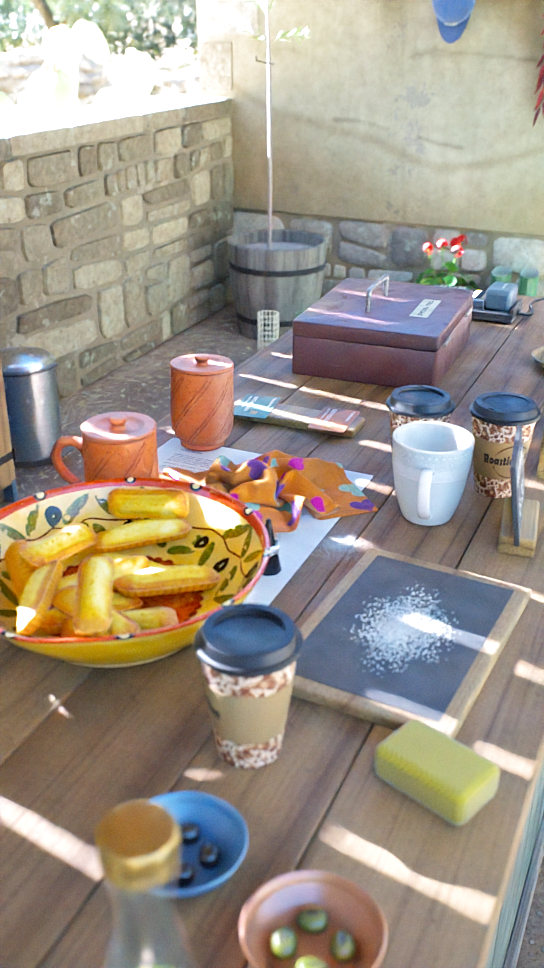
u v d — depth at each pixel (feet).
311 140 15.718
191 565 3.136
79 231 12.713
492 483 3.906
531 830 5.157
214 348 15.178
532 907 5.793
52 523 3.379
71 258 12.759
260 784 2.482
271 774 2.515
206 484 3.822
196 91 22.714
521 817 2.391
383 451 4.345
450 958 2.034
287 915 2.098
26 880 2.208
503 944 4.729
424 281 14.920
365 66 14.906
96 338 13.665
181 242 15.235
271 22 15.223
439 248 15.629
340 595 3.208
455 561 3.486
